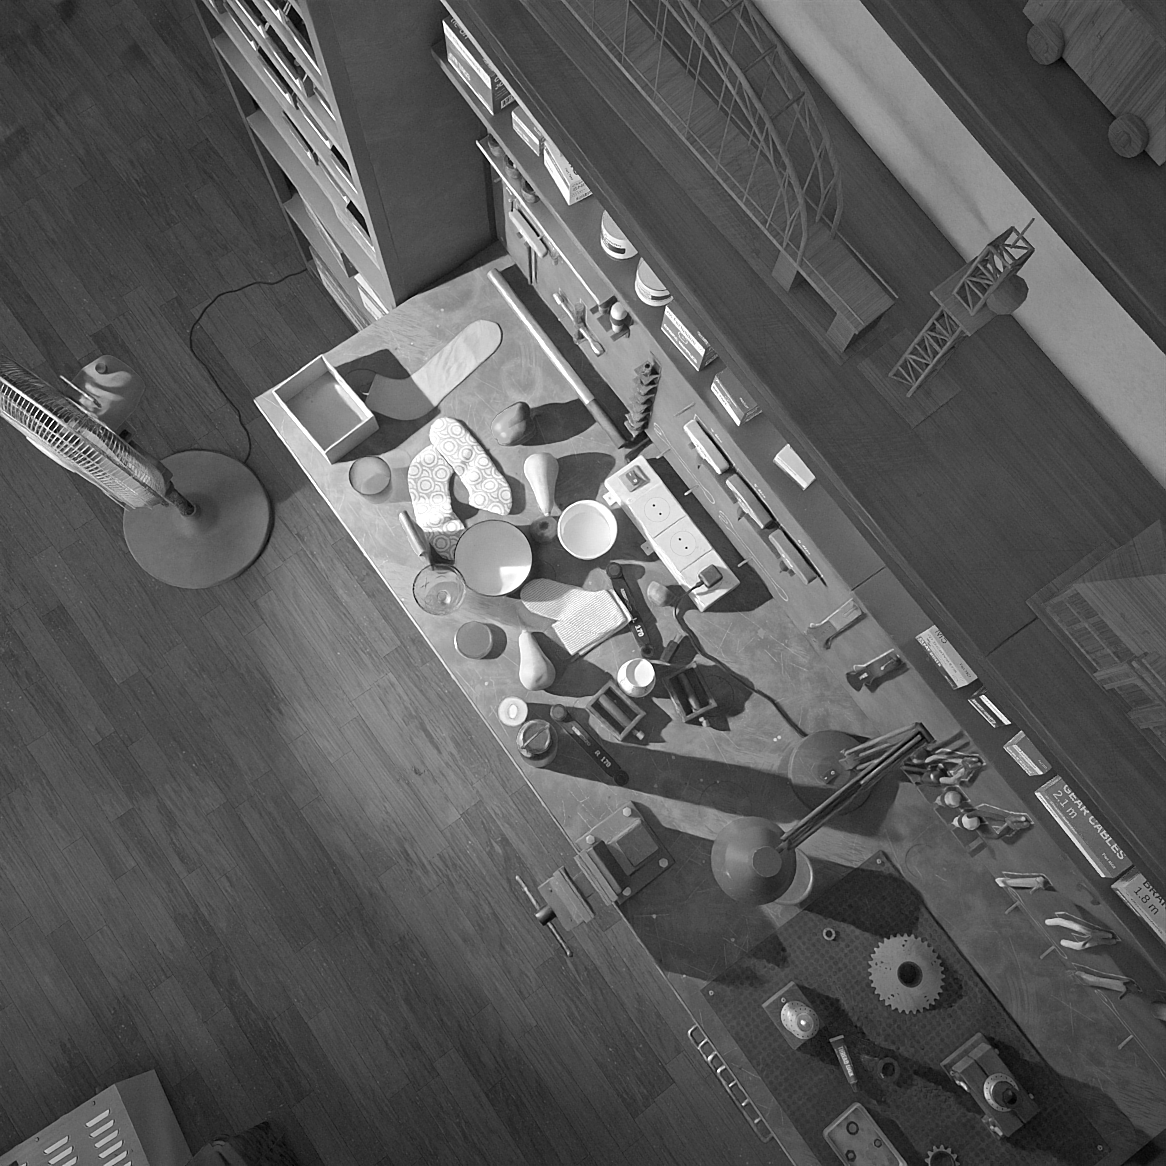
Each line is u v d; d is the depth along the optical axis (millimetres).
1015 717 1123
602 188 1202
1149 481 1134
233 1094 2910
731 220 1178
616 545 2331
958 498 1128
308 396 2378
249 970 2965
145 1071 2918
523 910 3002
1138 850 1079
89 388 2390
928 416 1144
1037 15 767
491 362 2404
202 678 3107
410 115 1924
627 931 2996
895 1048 2150
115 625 3132
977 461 1136
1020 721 1119
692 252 1175
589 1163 2891
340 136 1899
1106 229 757
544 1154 2893
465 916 2997
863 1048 2149
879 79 1130
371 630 3140
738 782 2242
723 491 2036
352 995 2957
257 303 3319
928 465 1135
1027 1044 2157
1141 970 1872
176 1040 2932
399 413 2376
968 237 1155
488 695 2267
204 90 3442
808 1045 2148
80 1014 2942
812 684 2282
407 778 3063
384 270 2290
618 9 1162
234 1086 2913
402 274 2335
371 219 2103
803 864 2142
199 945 2976
